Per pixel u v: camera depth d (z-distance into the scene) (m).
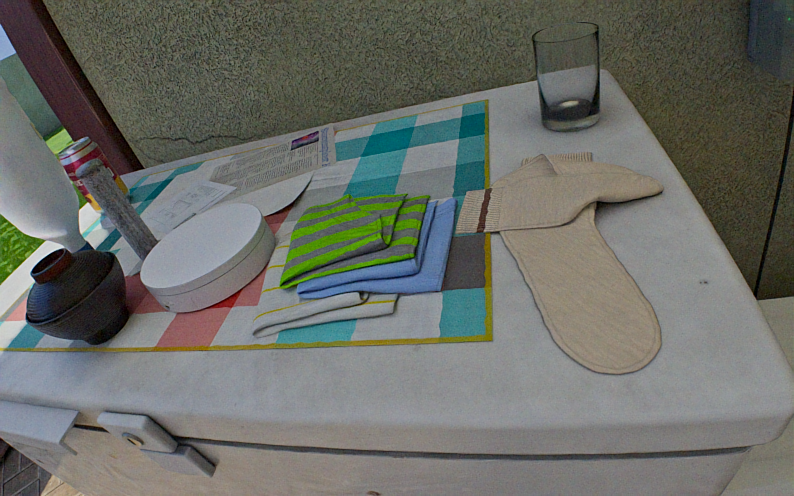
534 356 0.261
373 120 0.656
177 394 0.322
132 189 0.749
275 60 0.750
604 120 0.459
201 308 0.394
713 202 0.781
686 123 0.695
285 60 0.747
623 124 0.442
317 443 0.301
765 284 0.878
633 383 0.229
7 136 0.440
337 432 0.283
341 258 0.347
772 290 0.885
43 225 0.499
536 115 0.513
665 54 0.631
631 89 0.677
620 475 0.271
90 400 0.349
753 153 0.700
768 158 0.699
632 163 0.384
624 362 0.238
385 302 0.321
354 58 0.727
